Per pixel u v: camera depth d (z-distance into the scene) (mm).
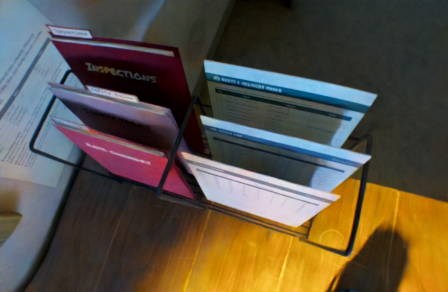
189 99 398
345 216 605
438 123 1385
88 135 409
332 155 303
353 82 1542
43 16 536
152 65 354
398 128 1410
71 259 667
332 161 317
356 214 299
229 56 1733
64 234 693
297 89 306
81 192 727
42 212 674
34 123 582
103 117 435
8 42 492
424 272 545
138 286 622
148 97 435
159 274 625
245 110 382
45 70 572
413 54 1544
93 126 502
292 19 1761
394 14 1659
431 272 544
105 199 709
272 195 384
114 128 469
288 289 573
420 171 1317
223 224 642
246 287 588
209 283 603
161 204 681
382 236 576
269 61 1675
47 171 658
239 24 1810
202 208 634
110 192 714
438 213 575
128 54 350
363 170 315
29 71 535
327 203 333
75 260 665
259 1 1858
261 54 1701
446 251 553
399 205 592
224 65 312
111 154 470
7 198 567
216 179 408
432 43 1549
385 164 1360
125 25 815
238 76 321
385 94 1487
